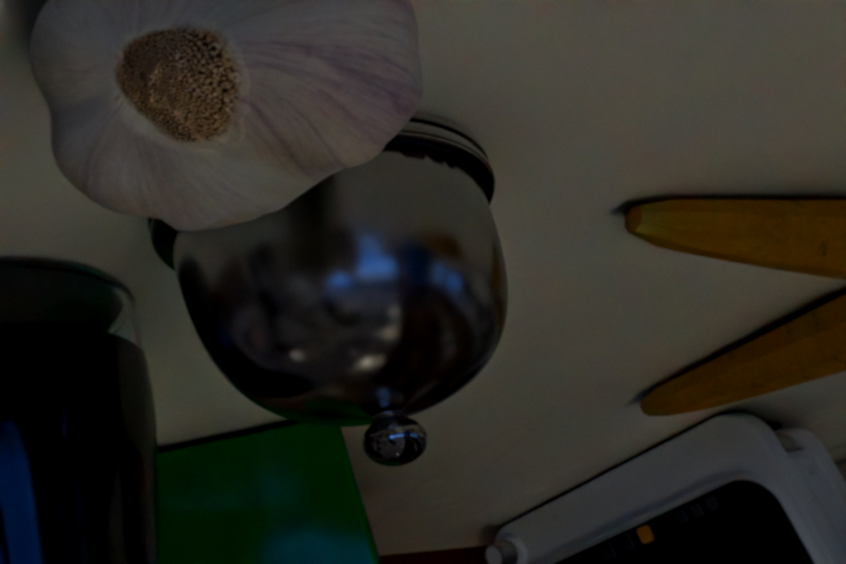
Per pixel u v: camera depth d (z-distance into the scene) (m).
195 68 0.212
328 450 0.486
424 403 0.310
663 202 0.382
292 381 0.295
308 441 0.488
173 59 0.214
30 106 0.274
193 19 0.217
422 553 0.792
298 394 0.298
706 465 0.631
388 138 0.223
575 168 0.357
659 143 0.354
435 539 0.743
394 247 0.291
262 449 0.487
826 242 0.396
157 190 0.230
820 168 0.393
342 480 0.482
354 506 0.478
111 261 0.346
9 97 0.270
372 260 0.288
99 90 0.225
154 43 0.217
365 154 0.222
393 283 0.289
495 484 0.658
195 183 0.228
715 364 0.534
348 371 0.292
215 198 0.231
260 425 0.494
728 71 0.327
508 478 0.652
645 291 0.455
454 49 0.290
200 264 0.303
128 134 0.225
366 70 0.212
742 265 0.453
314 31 0.210
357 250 0.289
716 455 0.626
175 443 0.491
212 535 0.473
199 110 0.216
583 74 0.312
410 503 0.654
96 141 0.227
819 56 0.330
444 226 0.299
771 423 0.670
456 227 0.302
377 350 0.290
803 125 0.364
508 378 0.509
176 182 0.228
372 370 0.293
